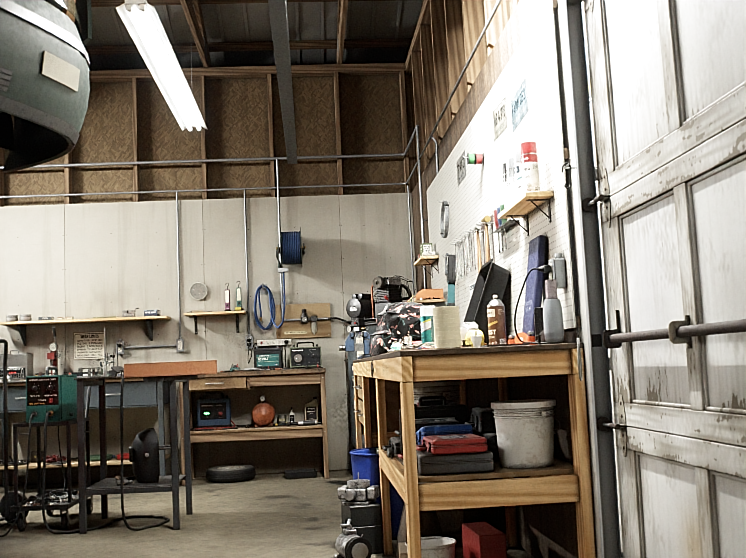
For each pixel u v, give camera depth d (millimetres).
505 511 4308
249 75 8073
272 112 8030
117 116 8044
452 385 4390
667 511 2334
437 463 3151
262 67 8054
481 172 4677
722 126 1917
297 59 8423
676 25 2158
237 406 7719
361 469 4610
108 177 7980
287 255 7573
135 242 7811
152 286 7781
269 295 7715
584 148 2821
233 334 7782
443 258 6114
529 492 3061
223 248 7856
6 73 2082
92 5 7512
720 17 1929
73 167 7969
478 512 5249
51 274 7734
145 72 7979
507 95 4010
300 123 8146
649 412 2407
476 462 3159
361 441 6548
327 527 4982
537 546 3865
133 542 4755
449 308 3087
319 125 8156
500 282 4060
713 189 2002
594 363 2750
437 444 3128
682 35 2130
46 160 2618
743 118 1826
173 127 8066
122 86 8076
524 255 3813
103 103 8048
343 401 7783
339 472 7584
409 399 3043
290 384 7255
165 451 7639
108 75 7955
